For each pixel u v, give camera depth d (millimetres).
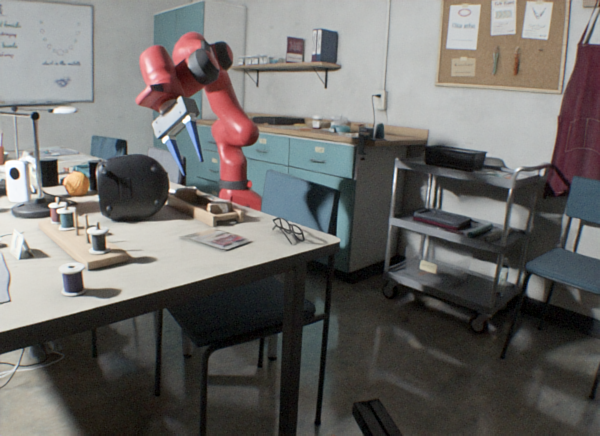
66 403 1488
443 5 2445
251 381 1724
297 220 1443
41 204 1198
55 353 1788
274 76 3609
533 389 1695
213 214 1162
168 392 1617
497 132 2366
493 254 2489
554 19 2021
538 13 2072
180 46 1355
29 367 1667
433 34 2545
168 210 1302
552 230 2219
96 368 1719
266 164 3035
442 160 2281
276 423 1492
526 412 1554
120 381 1653
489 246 2022
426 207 2670
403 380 1767
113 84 3996
